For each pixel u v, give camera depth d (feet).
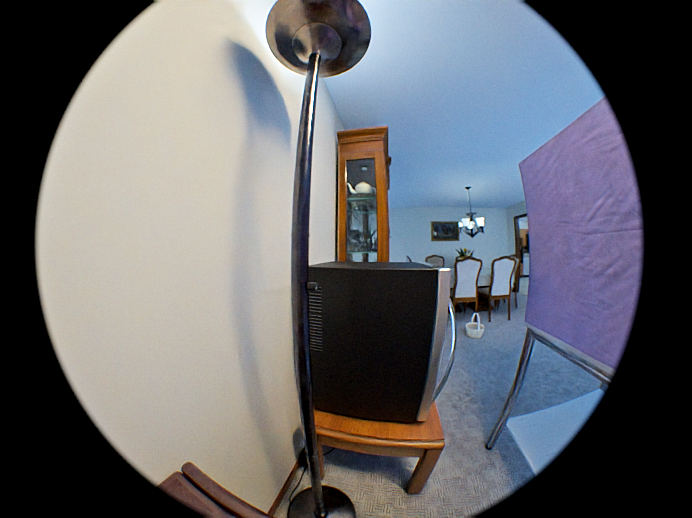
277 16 0.804
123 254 0.503
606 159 0.483
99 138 0.315
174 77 0.570
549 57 1.129
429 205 14.365
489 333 5.860
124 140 0.435
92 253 0.356
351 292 1.815
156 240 0.682
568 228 1.062
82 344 0.245
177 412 0.575
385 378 1.659
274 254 1.837
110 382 0.306
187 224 0.878
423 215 14.984
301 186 0.979
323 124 3.298
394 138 5.608
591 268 0.756
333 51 1.126
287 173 2.062
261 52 1.231
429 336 1.575
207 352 0.928
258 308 1.535
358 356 1.756
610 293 0.514
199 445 0.596
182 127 0.740
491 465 1.092
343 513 0.858
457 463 1.386
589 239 0.790
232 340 1.173
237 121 1.182
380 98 3.792
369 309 1.757
